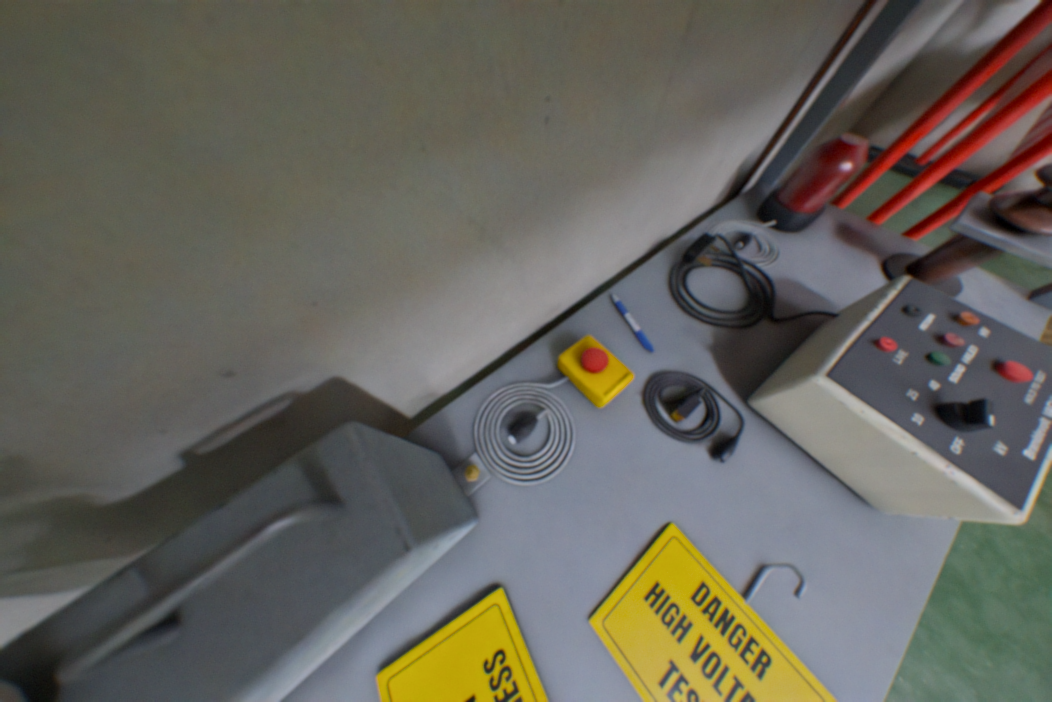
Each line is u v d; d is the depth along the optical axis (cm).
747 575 29.5
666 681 25.6
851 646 26.7
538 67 17.8
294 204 14.7
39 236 10.5
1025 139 54.0
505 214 24.8
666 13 21.0
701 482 33.9
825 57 45.7
